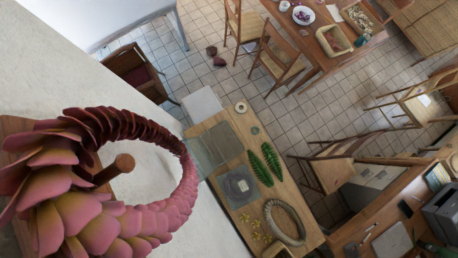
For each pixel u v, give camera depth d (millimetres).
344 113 1703
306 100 1722
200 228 397
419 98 1268
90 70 274
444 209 739
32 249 69
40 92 147
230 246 552
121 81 411
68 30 866
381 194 967
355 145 794
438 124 1694
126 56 1166
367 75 1793
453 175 866
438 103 1746
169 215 149
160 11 1131
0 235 74
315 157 1090
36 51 163
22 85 130
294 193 854
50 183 64
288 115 1691
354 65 1814
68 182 68
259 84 1746
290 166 1604
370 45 1017
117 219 94
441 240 775
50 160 67
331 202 1539
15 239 79
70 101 188
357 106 1720
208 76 1758
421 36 1590
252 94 1726
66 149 85
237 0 925
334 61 986
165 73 1765
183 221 183
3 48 124
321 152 1198
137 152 310
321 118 1690
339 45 1001
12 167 61
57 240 58
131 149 292
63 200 69
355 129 1674
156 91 1205
